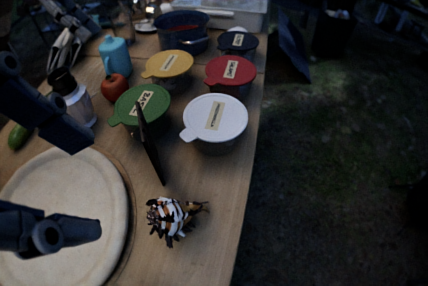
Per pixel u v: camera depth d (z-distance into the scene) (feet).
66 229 0.282
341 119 4.999
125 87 1.362
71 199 0.956
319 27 6.222
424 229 3.069
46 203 0.934
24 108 0.316
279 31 5.766
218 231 0.914
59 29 5.461
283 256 3.177
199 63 1.705
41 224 0.238
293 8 9.911
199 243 0.882
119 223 0.853
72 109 1.115
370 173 4.016
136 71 1.665
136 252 0.853
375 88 5.823
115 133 1.272
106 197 0.967
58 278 0.715
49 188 0.990
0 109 0.292
